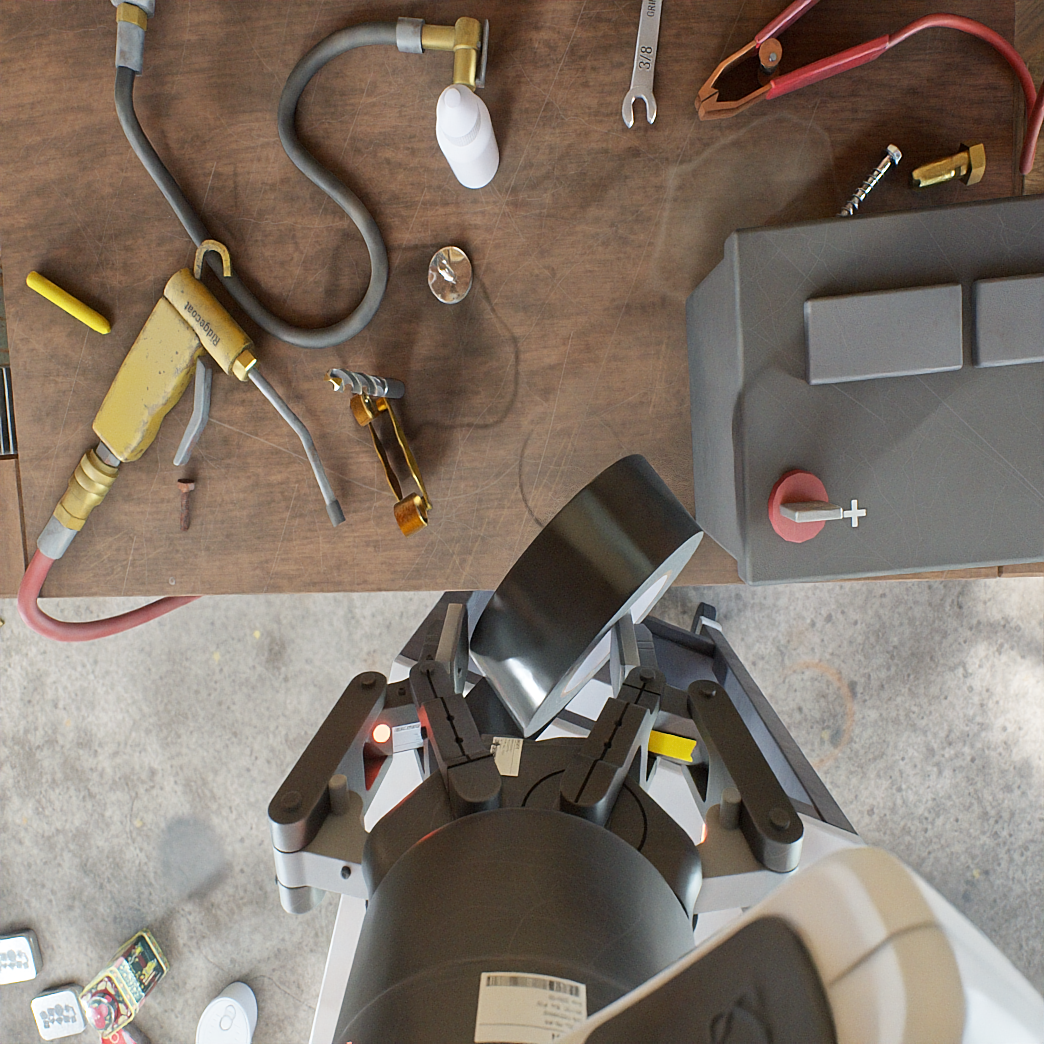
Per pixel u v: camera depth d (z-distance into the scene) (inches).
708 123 17.34
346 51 17.93
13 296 19.40
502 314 18.27
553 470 18.57
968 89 16.73
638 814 6.80
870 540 12.07
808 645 49.70
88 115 18.69
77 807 56.21
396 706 8.53
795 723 50.35
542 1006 4.03
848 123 17.05
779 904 2.80
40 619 20.15
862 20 16.78
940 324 11.39
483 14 17.54
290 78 17.72
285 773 54.25
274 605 52.92
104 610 54.21
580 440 18.43
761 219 17.47
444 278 18.13
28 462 19.86
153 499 19.64
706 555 18.44
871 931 2.43
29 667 55.31
